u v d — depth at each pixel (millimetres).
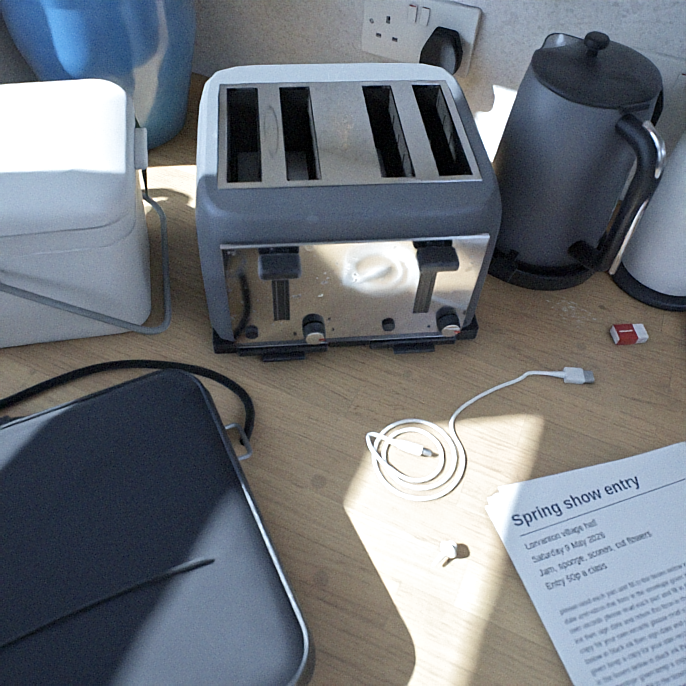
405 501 586
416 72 677
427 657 508
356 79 664
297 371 667
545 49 633
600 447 629
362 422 634
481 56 797
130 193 551
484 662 508
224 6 894
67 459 511
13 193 524
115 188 539
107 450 516
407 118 625
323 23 852
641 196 593
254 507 502
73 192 530
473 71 816
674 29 690
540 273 747
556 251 715
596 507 584
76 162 546
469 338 691
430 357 685
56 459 512
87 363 661
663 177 681
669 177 667
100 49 715
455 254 553
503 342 702
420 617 526
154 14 717
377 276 586
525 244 718
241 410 636
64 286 603
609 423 646
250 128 683
